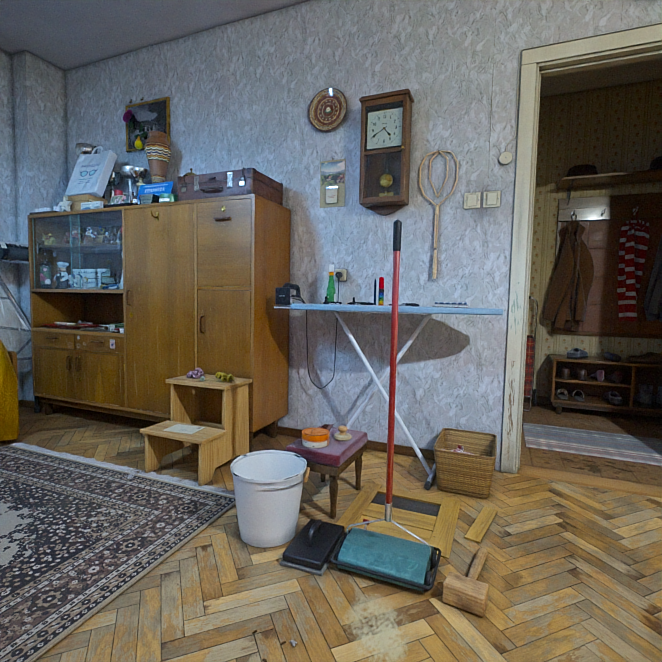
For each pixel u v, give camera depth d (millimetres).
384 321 2347
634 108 3236
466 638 1074
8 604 1149
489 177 2092
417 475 2075
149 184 2717
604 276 3371
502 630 1103
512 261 2062
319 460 1628
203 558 1381
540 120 3489
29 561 1335
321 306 2068
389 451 1327
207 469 1927
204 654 1009
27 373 3158
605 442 2627
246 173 2211
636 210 3183
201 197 2334
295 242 2535
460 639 1070
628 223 3271
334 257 2441
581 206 3404
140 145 2901
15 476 1953
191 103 2774
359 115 2333
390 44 2243
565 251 3323
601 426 2980
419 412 2300
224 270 2258
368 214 2347
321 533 1472
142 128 2920
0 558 1347
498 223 2088
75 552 1386
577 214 3399
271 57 2524
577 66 1958
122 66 2989
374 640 1061
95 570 1298
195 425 2091
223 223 2243
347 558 1318
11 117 3035
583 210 3381
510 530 1589
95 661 984
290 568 1338
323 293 2482
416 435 2314
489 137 2081
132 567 1316
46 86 3099
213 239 2274
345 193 2392
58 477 1952
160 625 1096
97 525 1552
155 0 2431
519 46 2006
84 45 2884
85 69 3133
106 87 3062
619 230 3307
